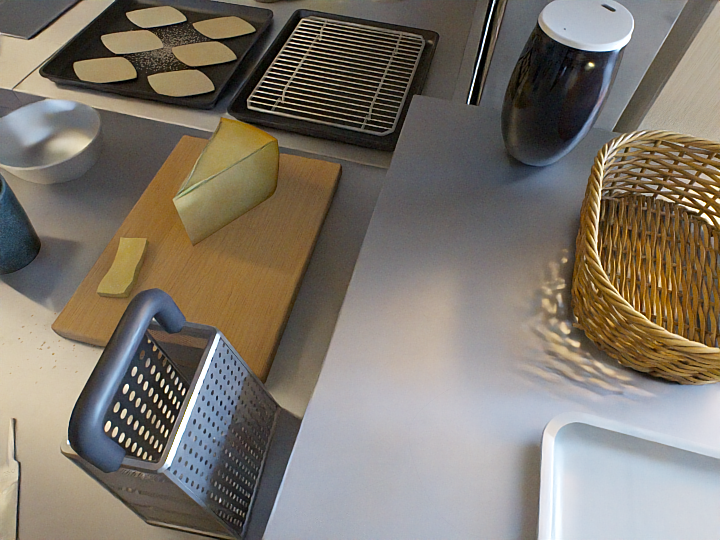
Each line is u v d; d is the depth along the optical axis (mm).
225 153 497
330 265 531
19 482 393
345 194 595
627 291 378
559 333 365
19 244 489
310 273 524
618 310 303
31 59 739
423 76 714
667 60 487
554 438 301
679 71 464
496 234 420
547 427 305
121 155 622
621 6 380
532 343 359
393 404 328
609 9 387
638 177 434
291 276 497
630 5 415
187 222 488
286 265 505
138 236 521
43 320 480
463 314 372
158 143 638
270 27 817
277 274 498
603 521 289
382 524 285
